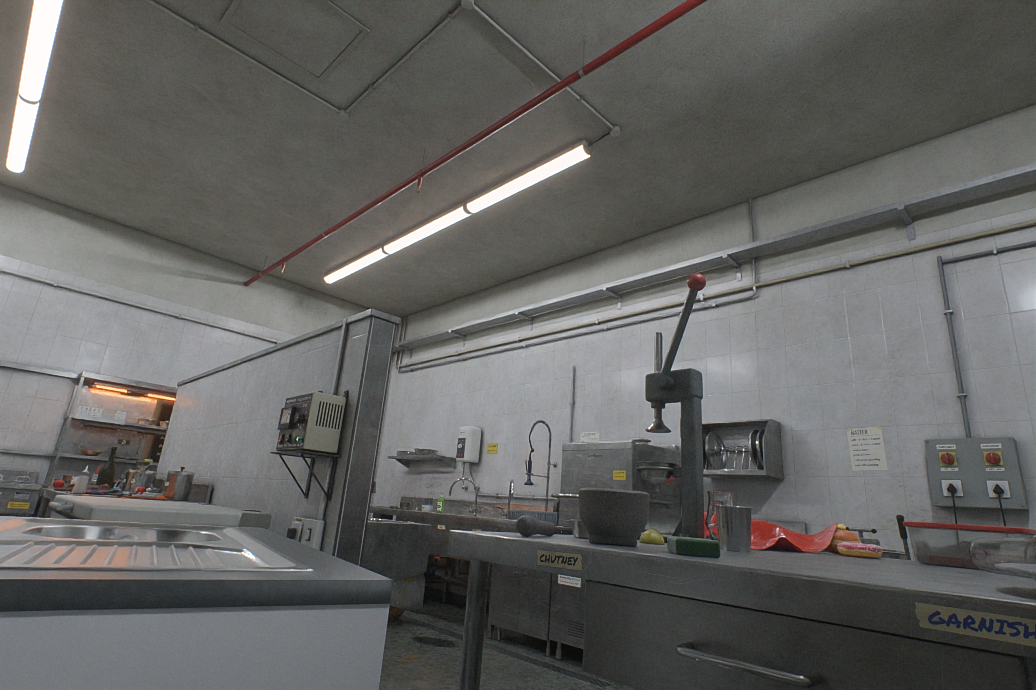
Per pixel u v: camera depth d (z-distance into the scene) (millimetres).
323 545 2074
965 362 3155
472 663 979
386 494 6944
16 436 4836
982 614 509
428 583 5940
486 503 5595
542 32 3008
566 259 5658
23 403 4902
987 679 504
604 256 5358
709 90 3319
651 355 4677
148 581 572
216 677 587
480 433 5896
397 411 7263
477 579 1020
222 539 1140
